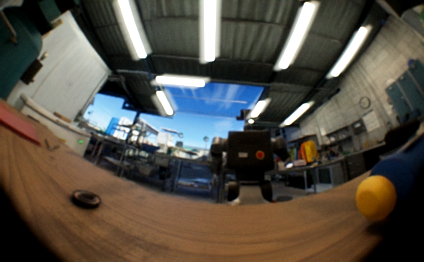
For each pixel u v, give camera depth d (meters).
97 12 1.827
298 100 3.326
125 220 0.059
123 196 0.107
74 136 0.986
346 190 0.102
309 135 3.105
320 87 2.527
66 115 1.241
